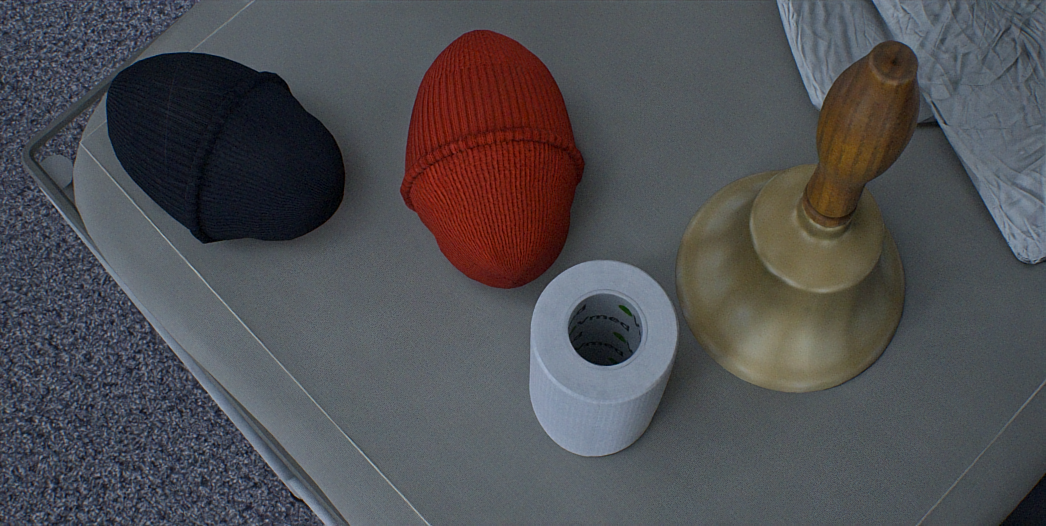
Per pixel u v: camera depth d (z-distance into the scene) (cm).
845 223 42.2
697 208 50.0
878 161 36.7
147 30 127.6
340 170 47.8
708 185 50.3
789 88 51.7
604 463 46.8
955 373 47.9
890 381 47.8
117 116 46.8
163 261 49.4
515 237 45.5
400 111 51.3
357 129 51.1
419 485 46.6
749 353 47.0
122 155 47.2
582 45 52.2
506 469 46.7
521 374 47.9
